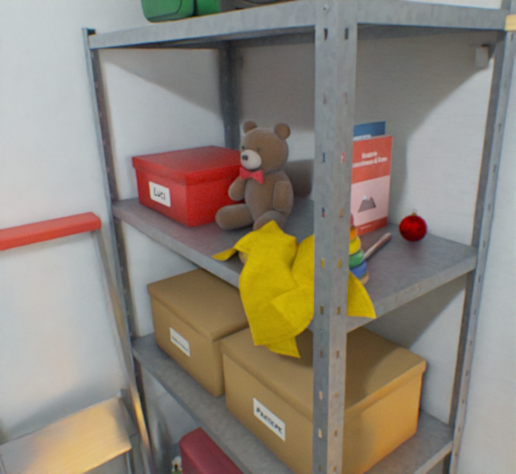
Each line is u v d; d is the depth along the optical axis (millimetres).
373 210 1075
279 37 1301
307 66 1267
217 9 1042
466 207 999
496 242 964
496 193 941
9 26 1145
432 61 984
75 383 1484
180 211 1156
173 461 1663
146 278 1549
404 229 994
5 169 1216
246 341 1142
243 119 1545
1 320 1301
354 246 806
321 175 648
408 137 1071
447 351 1120
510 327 982
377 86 1106
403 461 1046
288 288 813
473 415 1104
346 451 954
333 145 618
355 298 777
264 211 1075
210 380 1255
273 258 858
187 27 830
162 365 1401
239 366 1109
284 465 1043
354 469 991
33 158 1250
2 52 1149
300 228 1120
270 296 788
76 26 1236
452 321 1090
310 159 1339
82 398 1512
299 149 1366
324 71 601
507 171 914
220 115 1570
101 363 1523
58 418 1477
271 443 1073
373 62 1099
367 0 593
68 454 1328
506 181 920
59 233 1270
